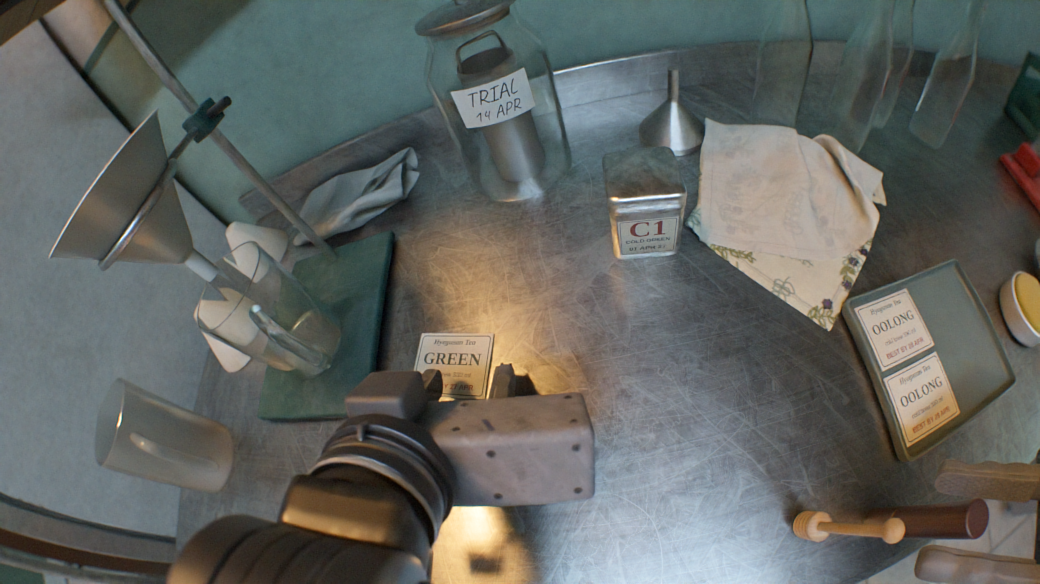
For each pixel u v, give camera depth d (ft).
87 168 0.898
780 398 0.752
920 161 0.933
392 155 1.705
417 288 1.232
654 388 0.863
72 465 0.645
